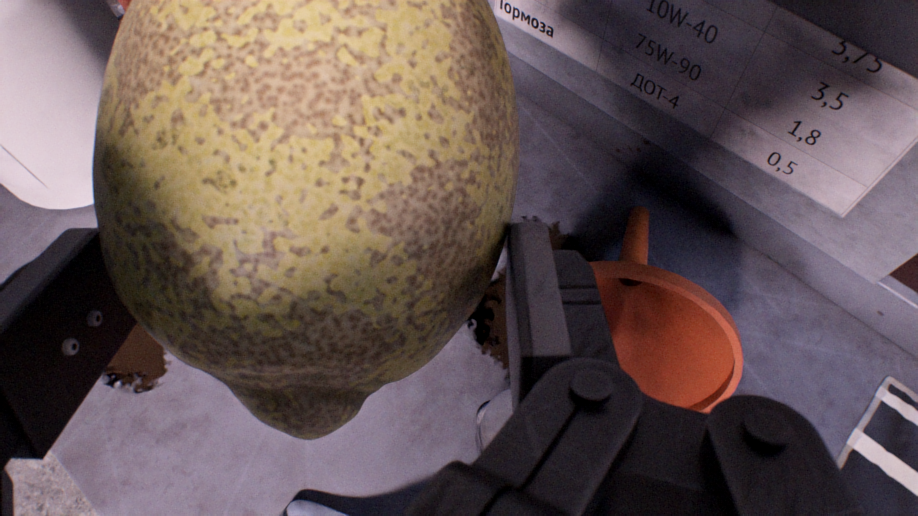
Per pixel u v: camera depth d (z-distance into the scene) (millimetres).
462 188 93
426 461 439
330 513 417
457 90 92
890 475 423
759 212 471
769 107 390
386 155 86
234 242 84
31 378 94
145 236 87
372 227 86
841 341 468
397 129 87
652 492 70
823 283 475
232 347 91
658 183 531
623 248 474
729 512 62
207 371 103
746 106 401
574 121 553
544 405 72
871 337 468
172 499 432
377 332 94
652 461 71
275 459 442
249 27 84
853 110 351
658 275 355
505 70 106
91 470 442
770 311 481
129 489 436
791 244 470
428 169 89
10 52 398
